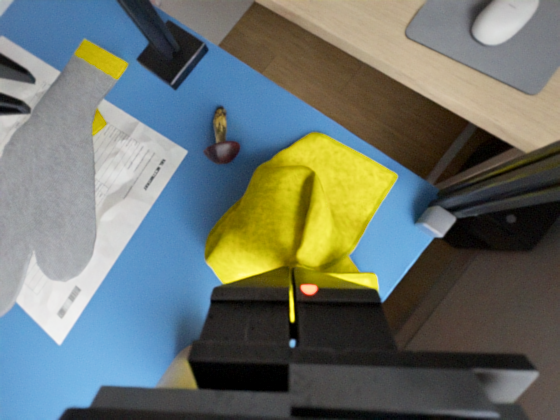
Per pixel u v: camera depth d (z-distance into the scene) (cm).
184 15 107.6
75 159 27.6
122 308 24.5
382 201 21.8
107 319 24.6
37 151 28.5
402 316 101.1
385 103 115.7
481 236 77.1
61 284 26.0
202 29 118.9
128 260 25.2
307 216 17.0
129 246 25.4
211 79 26.8
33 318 25.9
